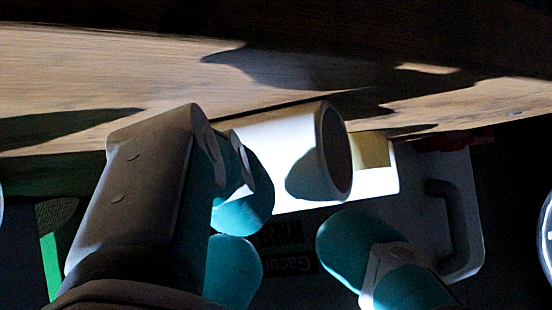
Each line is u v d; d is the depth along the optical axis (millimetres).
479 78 235
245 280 192
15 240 309
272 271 833
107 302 78
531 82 266
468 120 395
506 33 243
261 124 218
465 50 215
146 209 100
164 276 90
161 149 118
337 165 239
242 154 170
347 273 193
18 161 246
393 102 264
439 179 867
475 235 960
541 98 333
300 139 212
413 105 283
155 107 189
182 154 119
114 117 192
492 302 1795
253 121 221
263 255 838
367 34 171
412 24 190
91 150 254
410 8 190
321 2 158
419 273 178
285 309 833
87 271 87
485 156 1865
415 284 174
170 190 107
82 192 461
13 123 171
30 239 315
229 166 151
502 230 1891
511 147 2012
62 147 232
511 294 1893
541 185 2062
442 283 179
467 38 217
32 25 100
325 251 199
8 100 144
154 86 160
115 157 122
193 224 106
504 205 1921
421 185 860
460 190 940
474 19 223
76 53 119
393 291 175
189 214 107
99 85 148
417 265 183
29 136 196
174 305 80
